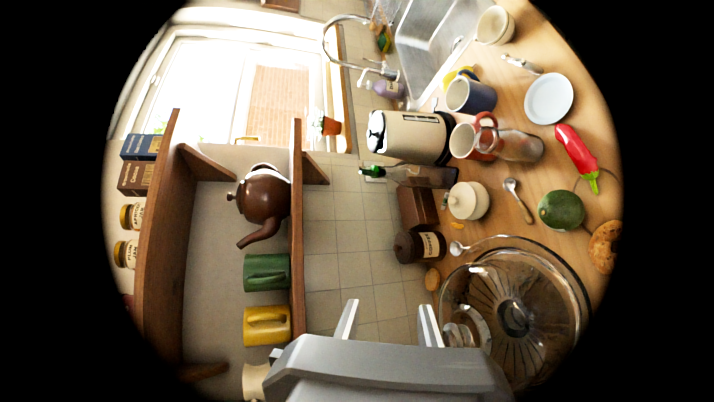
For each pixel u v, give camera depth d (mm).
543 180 406
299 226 461
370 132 610
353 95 948
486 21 471
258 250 607
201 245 562
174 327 430
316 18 1098
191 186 569
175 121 454
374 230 736
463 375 88
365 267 679
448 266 651
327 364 95
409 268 725
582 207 309
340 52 1005
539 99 403
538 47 397
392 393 83
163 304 393
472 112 513
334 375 89
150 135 505
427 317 149
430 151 635
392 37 1010
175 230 472
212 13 943
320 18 1106
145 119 758
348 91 961
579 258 336
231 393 454
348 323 141
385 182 819
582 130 335
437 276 670
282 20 1055
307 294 597
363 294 646
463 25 810
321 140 988
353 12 1236
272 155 729
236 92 947
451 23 873
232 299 540
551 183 391
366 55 1094
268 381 94
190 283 519
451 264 640
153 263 368
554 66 371
